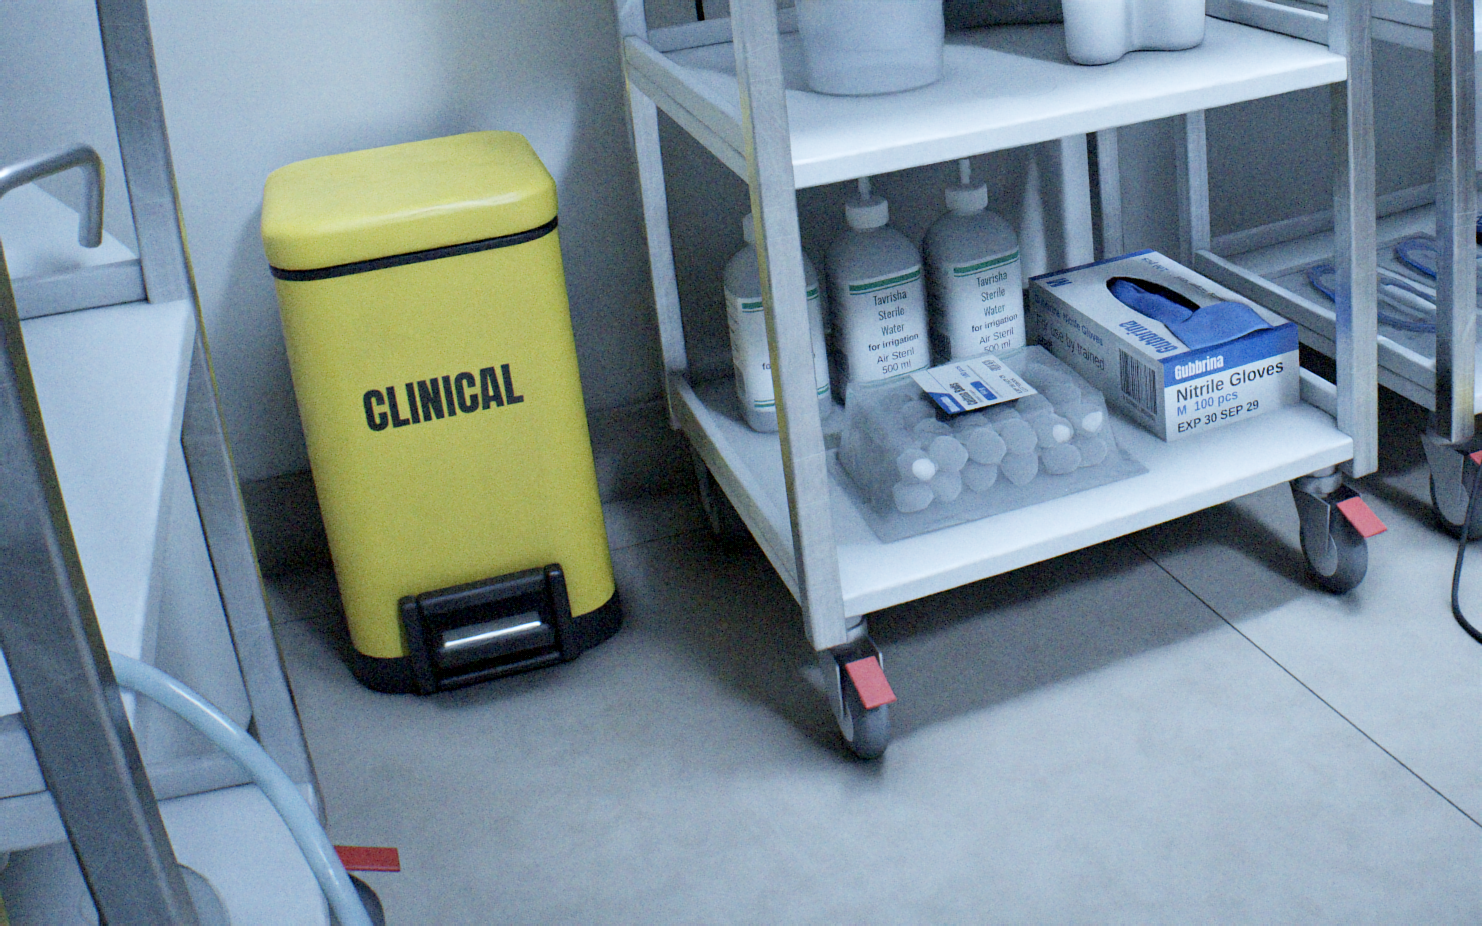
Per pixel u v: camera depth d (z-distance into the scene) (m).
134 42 0.719
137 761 0.371
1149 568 1.255
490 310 1.106
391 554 1.092
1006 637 1.168
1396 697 1.046
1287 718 1.035
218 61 1.231
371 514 1.083
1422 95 1.795
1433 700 1.037
